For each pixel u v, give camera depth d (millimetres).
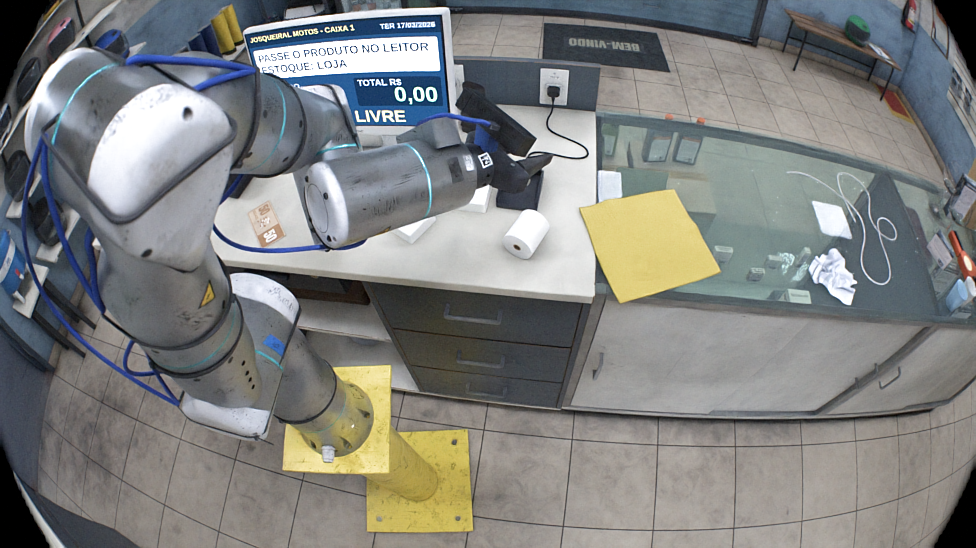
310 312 1411
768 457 1546
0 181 1211
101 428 1671
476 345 1241
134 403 1759
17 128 1278
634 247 986
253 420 485
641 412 1557
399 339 1285
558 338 1138
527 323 1093
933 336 890
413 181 513
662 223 1018
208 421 464
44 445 1556
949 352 952
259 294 544
